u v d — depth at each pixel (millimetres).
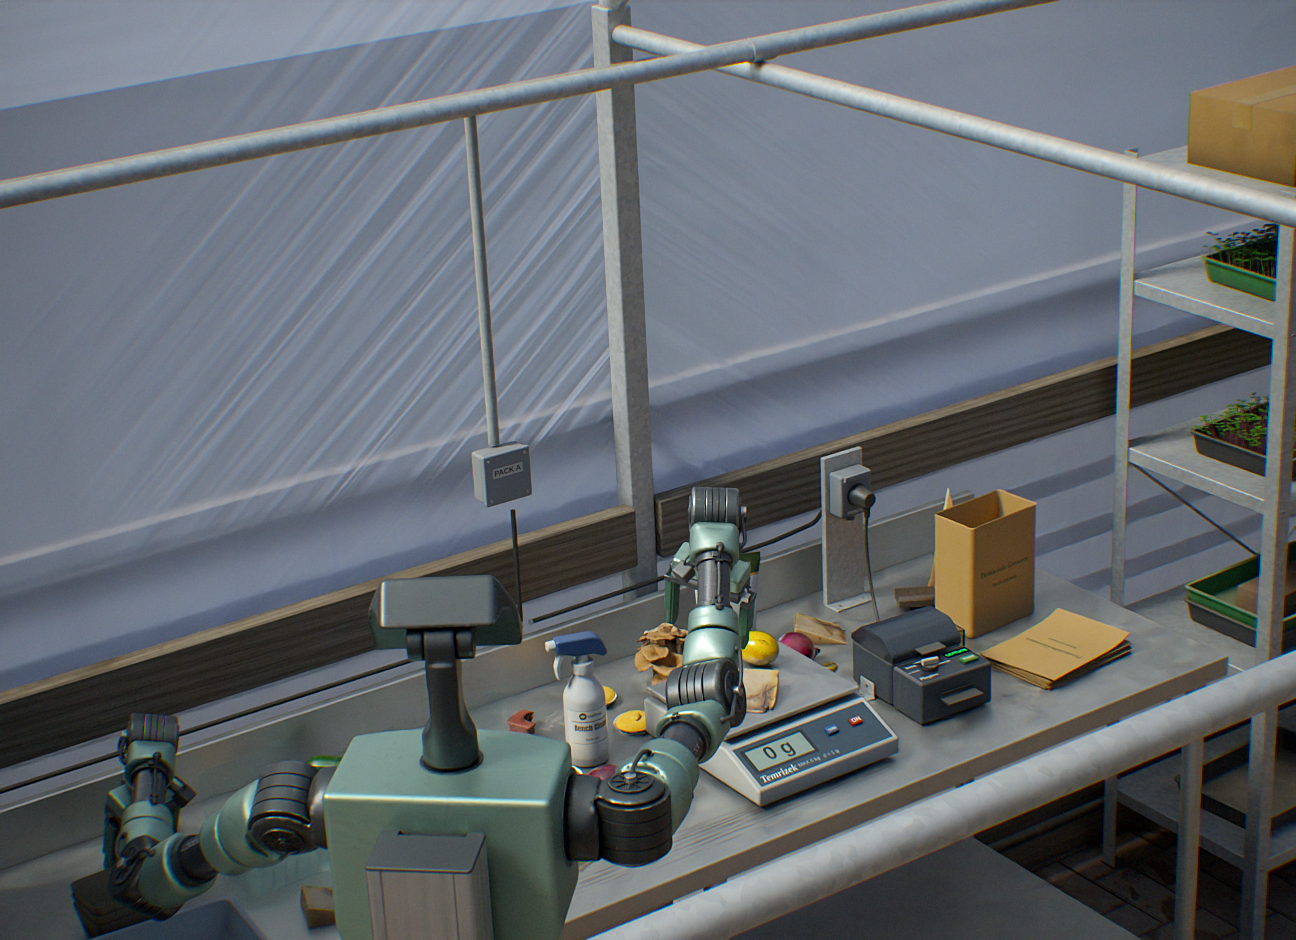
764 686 4032
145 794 3507
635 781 3091
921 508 4749
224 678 4013
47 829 3849
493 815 3000
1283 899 5233
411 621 2991
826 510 4512
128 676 3909
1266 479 4688
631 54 4126
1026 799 1608
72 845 3884
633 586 4412
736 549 3520
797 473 4600
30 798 3827
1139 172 3140
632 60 4131
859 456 4519
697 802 3925
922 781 3969
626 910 3678
